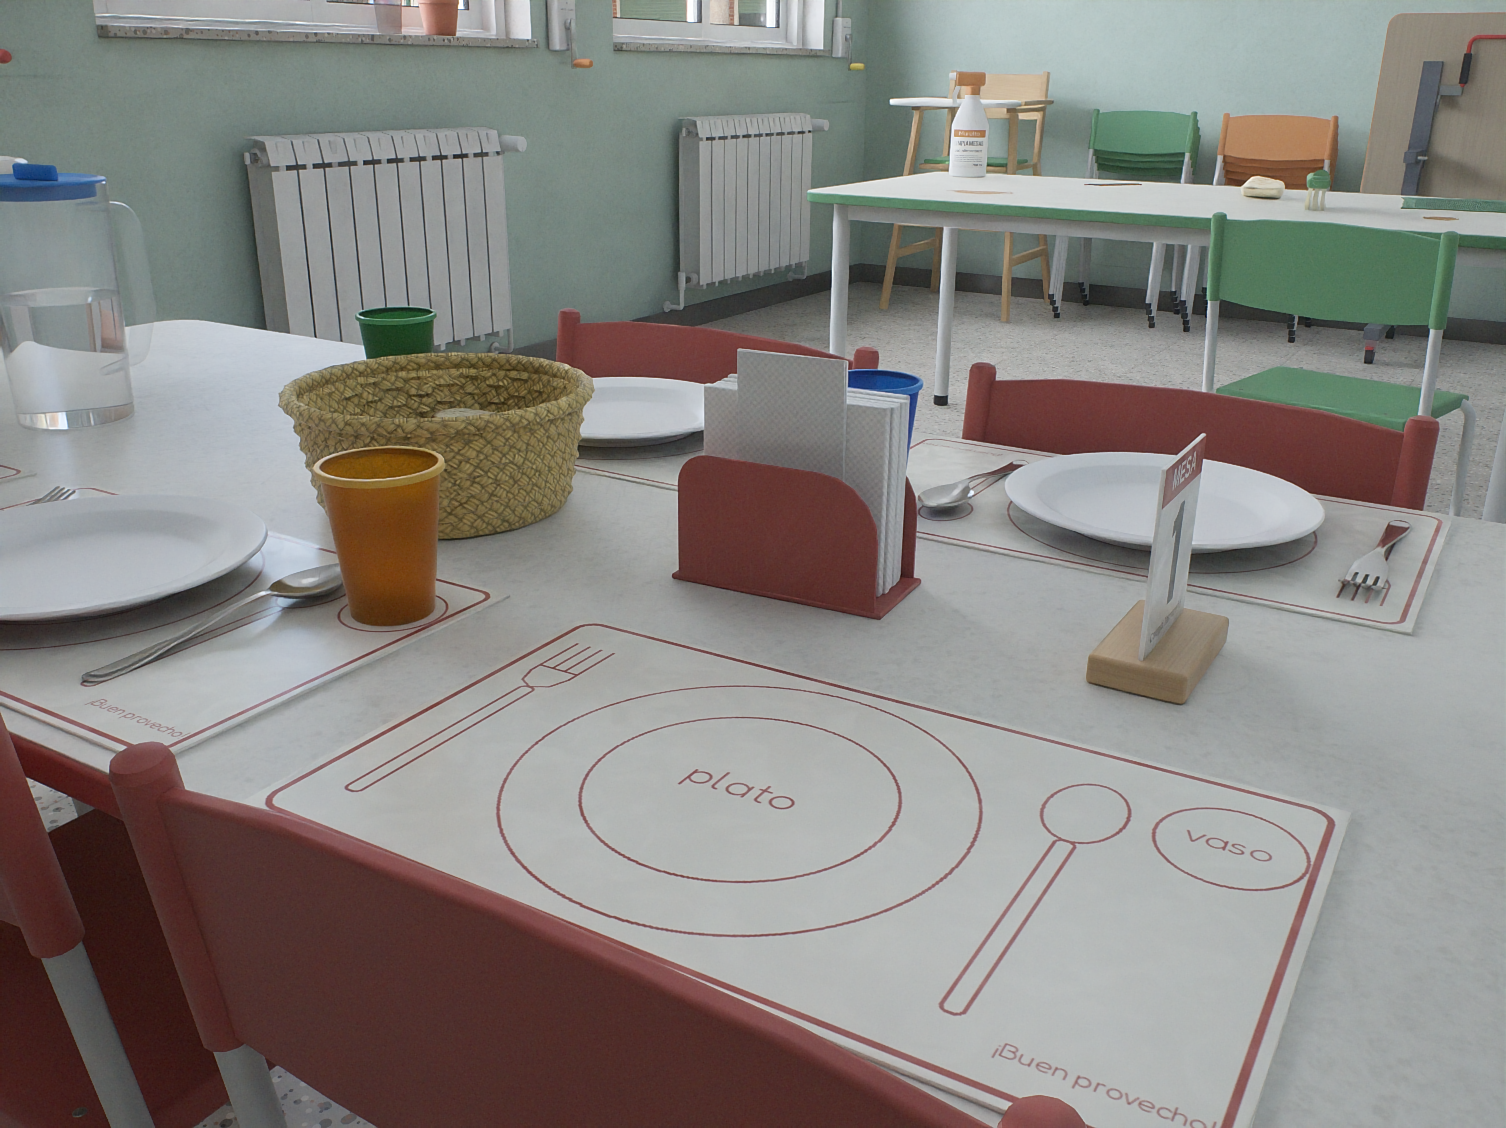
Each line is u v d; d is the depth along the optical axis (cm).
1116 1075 44.9
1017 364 437.1
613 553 92.8
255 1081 59.8
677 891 54.6
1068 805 61.3
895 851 57.5
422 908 45.1
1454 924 53.4
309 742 66.6
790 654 77.2
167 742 65.9
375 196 337.2
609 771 63.7
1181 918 53.2
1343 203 293.3
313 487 106.3
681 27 471.0
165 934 55.3
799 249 526.6
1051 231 285.9
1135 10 509.8
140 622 79.9
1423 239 205.8
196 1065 79.1
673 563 91.0
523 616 82.0
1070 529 92.2
